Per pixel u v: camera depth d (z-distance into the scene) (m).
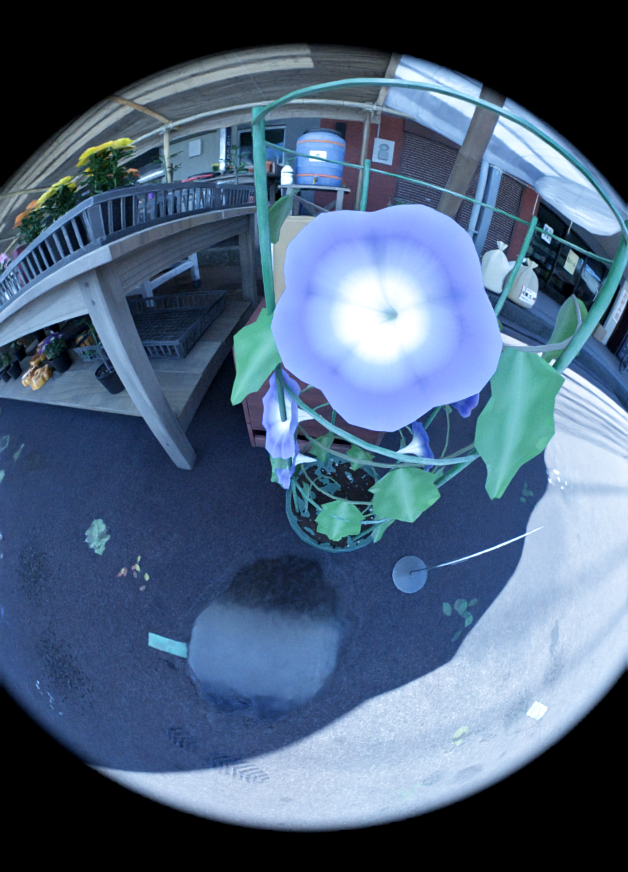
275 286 0.336
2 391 0.527
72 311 0.217
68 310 0.214
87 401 0.493
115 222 0.159
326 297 0.068
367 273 0.060
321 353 0.076
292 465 0.251
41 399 0.495
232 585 0.421
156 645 0.312
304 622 0.386
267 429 0.207
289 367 0.082
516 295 1.429
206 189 0.272
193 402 0.548
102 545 0.419
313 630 0.377
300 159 1.015
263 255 0.091
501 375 0.058
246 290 0.789
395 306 0.073
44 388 0.527
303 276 0.065
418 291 0.056
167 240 0.287
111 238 0.154
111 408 0.482
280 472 0.288
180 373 0.559
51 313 0.210
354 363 0.074
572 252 1.913
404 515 0.162
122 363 0.295
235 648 0.341
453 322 0.052
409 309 0.063
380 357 0.072
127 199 0.146
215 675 0.297
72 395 0.506
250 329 0.124
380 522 0.233
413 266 0.052
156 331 0.686
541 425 0.064
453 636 0.350
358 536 0.330
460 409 0.231
